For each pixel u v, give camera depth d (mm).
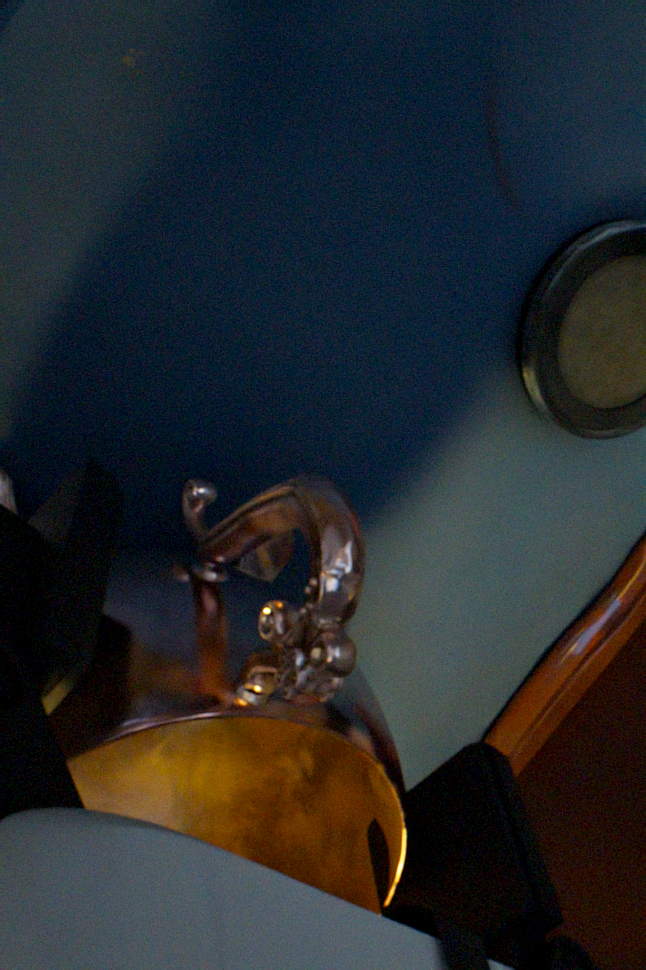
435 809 158
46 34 113
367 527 201
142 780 172
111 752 167
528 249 192
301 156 151
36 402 141
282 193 152
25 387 138
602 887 235
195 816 177
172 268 146
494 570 232
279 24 136
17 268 128
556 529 239
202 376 159
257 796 180
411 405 193
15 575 92
